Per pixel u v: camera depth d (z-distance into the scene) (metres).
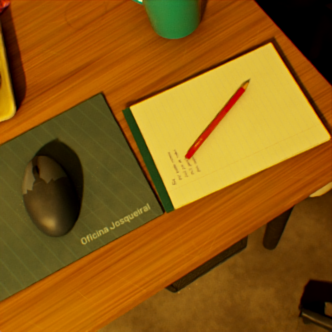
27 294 0.522
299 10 1.053
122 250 0.522
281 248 1.214
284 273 1.191
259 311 1.169
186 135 0.550
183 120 0.558
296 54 0.572
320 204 1.237
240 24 0.601
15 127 0.602
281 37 0.584
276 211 0.512
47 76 0.622
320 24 1.107
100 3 0.651
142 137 0.557
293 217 1.236
